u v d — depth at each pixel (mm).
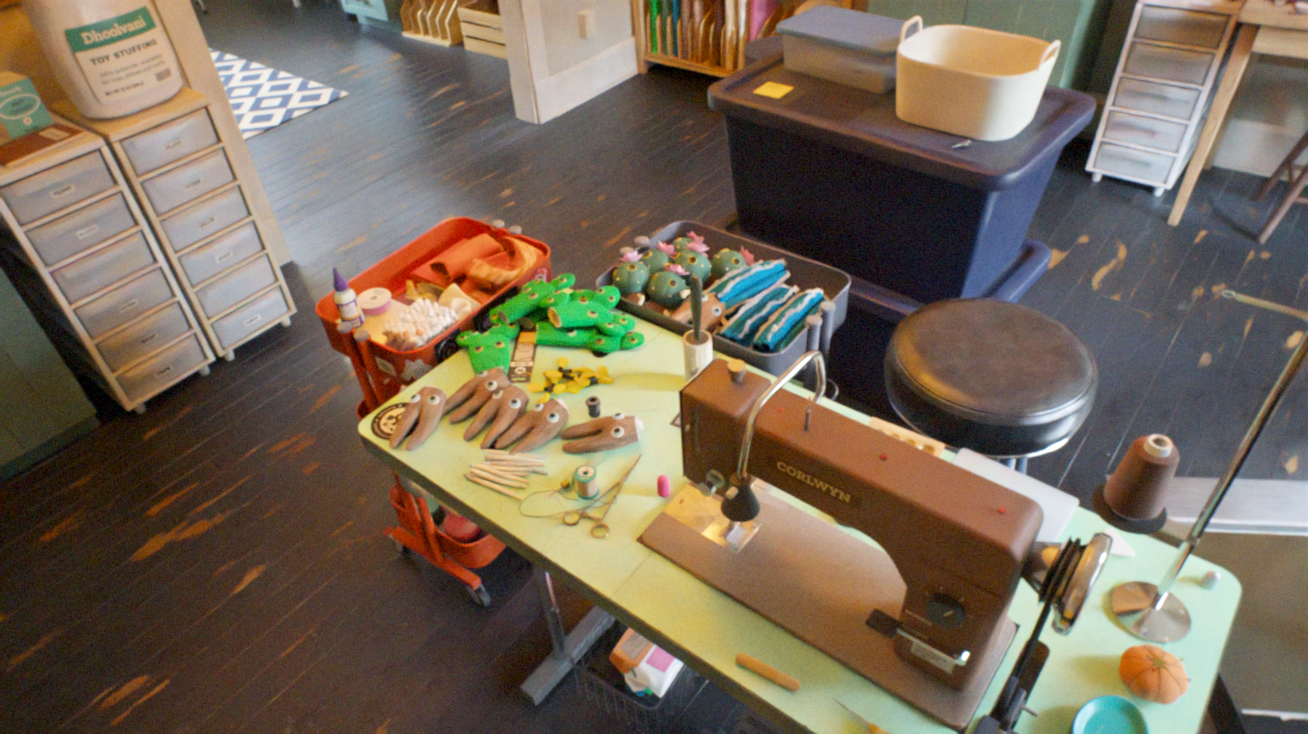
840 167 2017
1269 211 3062
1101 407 2364
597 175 3629
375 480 2344
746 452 946
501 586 2045
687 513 1218
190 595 2086
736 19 4008
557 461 1326
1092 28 3151
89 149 2218
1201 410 2329
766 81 2196
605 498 1261
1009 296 2083
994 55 1962
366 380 1668
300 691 1867
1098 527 1158
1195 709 958
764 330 1523
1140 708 963
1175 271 2824
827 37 2077
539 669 1814
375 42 5170
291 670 1908
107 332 2436
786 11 4177
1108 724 936
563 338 1525
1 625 2057
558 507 1254
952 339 1473
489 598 1986
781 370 1485
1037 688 989
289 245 3361
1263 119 3179
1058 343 1443
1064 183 3312
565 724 1768
